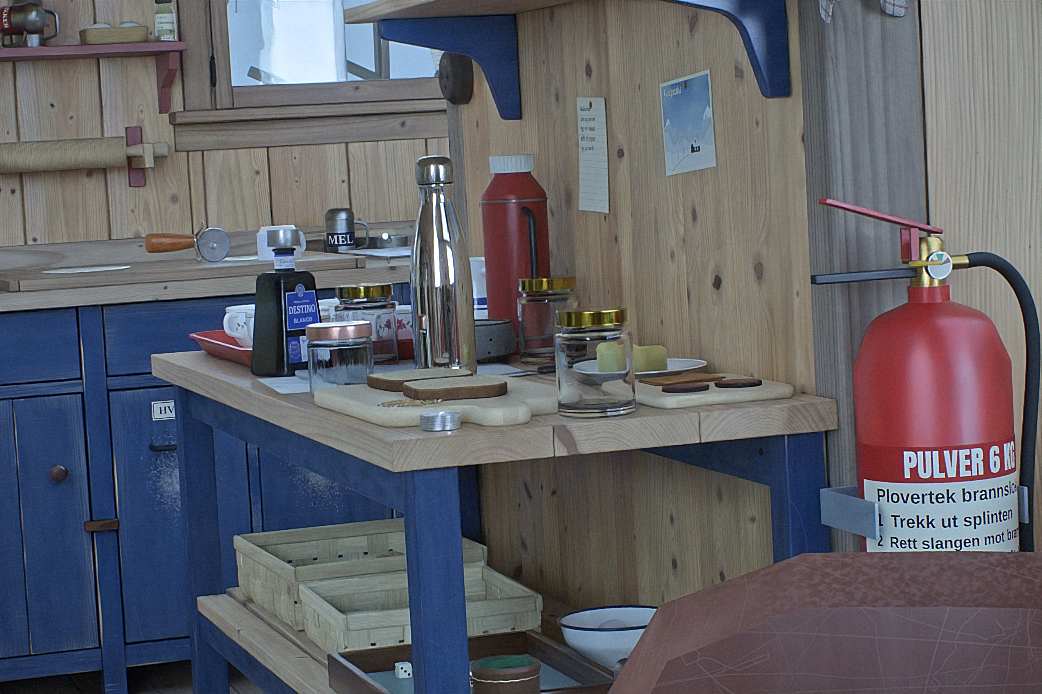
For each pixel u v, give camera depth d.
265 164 5.527
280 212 5.547
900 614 0.736
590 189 3.112
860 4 2.449
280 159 5.539
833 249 2.463
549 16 3.213
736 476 2.688
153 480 4.878
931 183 2.507
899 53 2.466
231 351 3.270
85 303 4.783
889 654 0.738
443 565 2.381
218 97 5.488
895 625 0.737
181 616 4.912
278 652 3.096
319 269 4.935
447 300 2.764
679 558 2.927
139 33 5.244
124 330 4.843
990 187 2.528
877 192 2.467
